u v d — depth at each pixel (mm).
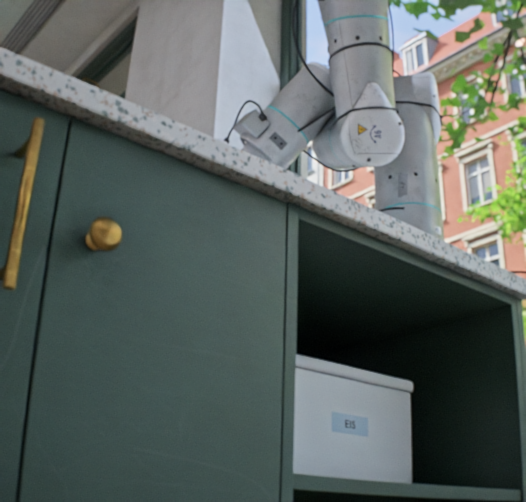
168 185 796
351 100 1133
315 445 1023
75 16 3449
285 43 2676
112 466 656
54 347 655
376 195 1323
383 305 1217
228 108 2422
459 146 8081
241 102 2471
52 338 656
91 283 700
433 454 1232
